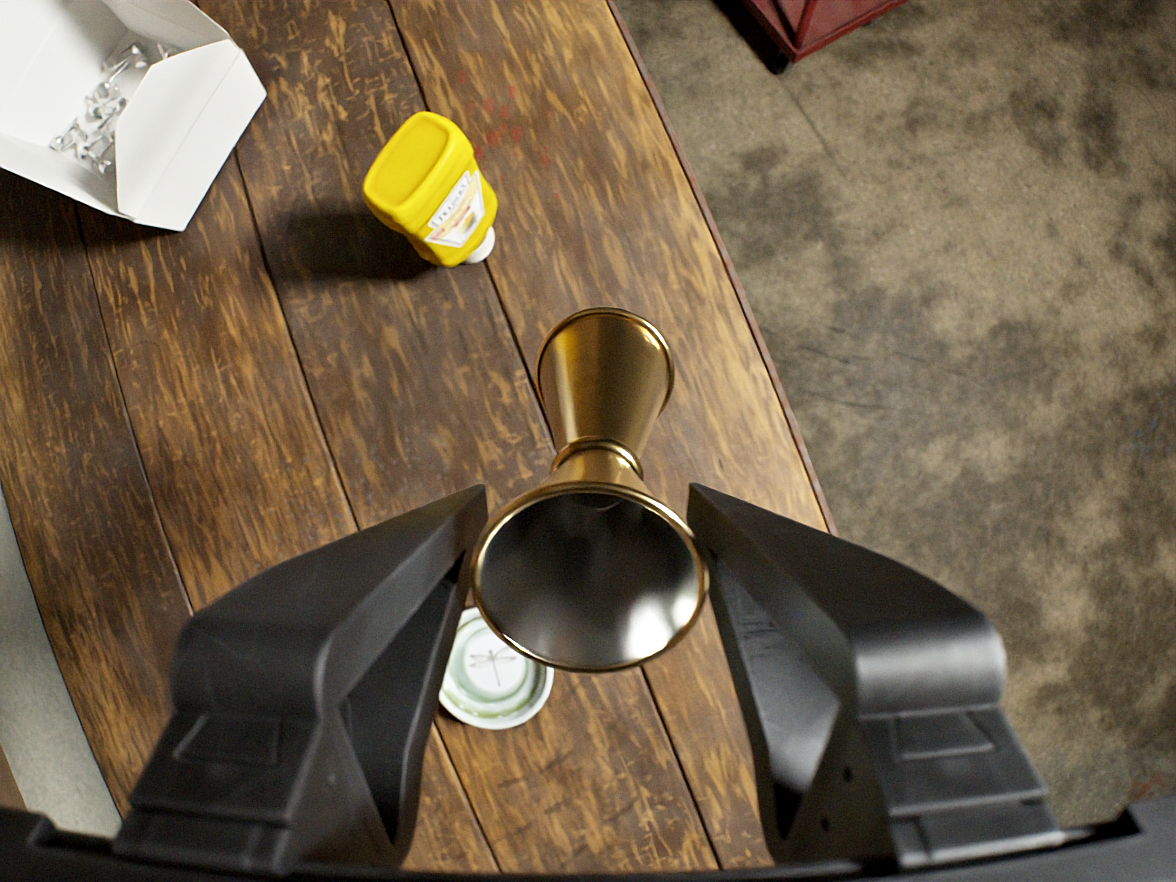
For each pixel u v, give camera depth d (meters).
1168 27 1.309
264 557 0.513
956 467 1.351
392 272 0.507
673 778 0.493
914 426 1.357
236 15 0.518
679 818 0.493
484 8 0.503
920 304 1.356
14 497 0.530
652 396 0.193
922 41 1.353
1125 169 1.321
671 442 0.493
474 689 0.492
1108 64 1.322
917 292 1.356
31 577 0.529
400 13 0.507
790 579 0.088
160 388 0.519
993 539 1.345
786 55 1.280
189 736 0.067
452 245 0.438
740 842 0.489
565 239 0.498
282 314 0.515
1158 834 0.055
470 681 0.492
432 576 0.108
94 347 0.525
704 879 0.059
